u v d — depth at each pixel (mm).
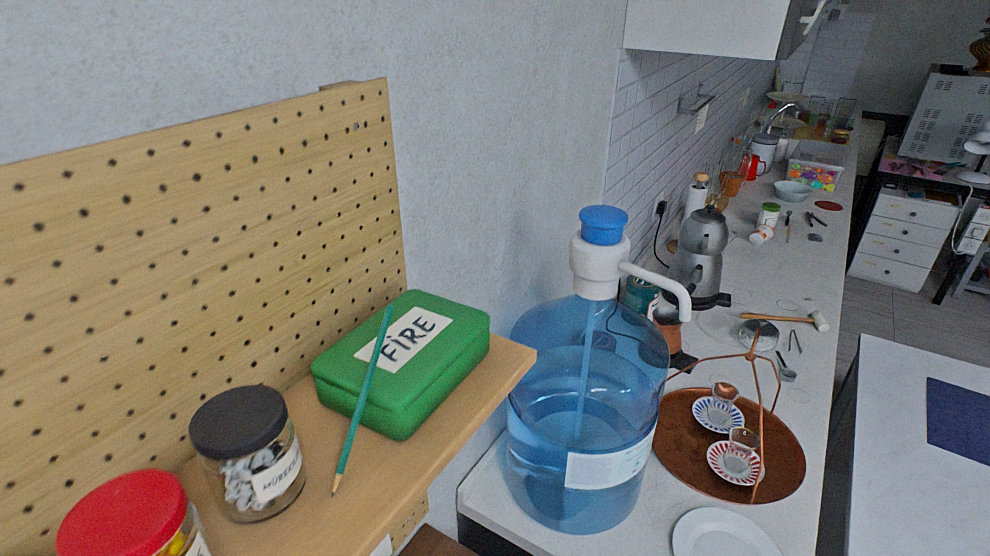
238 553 384
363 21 515
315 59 481
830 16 1489
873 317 3127
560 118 957
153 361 405
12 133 315
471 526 1044
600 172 1222
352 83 503
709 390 1272
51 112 328
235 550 386
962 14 3497
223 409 391
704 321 1543
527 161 894
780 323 1536
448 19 621
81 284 348
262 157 436
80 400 368
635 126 1331
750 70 2726
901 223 3211
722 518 978
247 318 468
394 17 548
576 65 952
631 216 1540
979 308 3214
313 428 487
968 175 2979
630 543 952
